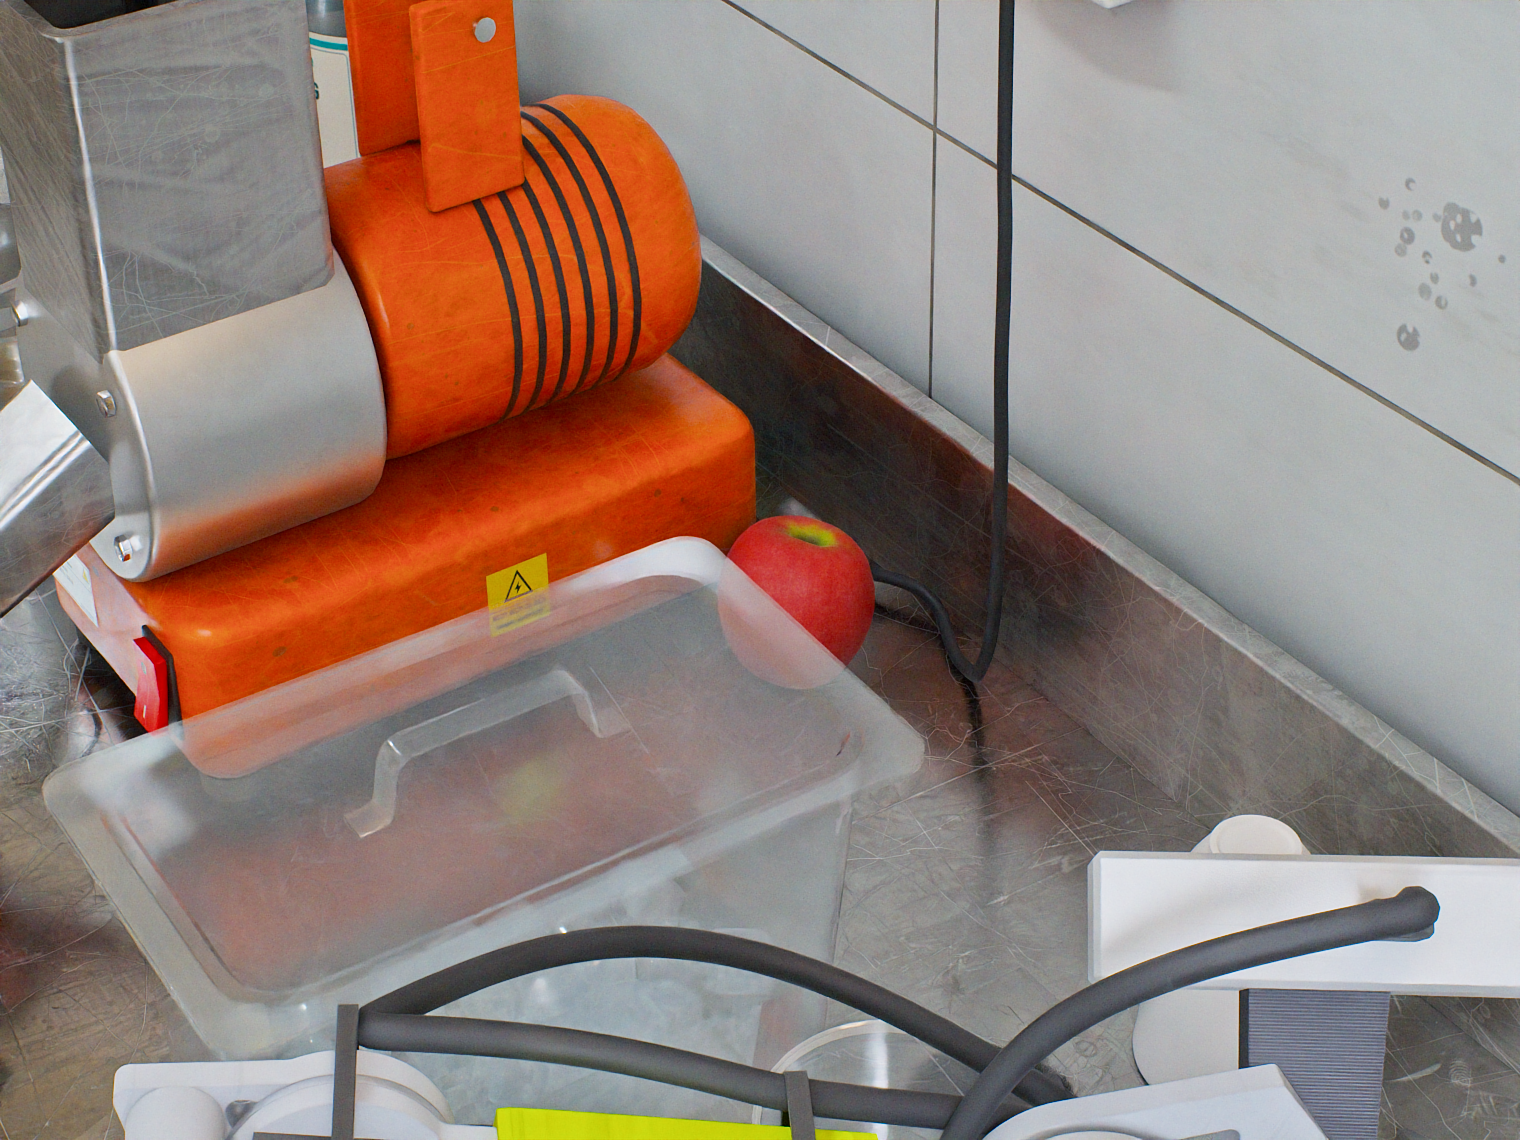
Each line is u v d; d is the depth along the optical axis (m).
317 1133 0.550
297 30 1.136
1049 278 1.239
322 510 1.233
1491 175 1.007
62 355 1.193
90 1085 1.102
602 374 1.289
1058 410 1.263
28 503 1.175
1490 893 0.587
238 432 1.173
